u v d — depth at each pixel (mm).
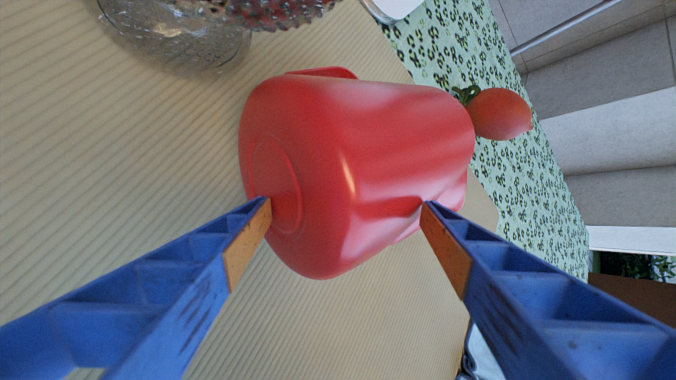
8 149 97
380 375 197
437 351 242
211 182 138
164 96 128
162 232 123
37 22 105
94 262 108
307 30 185
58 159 105
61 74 107
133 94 121
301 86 85
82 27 113
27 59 102
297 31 179
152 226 121
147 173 121
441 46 306
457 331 265
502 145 389
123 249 114
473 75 351
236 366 137
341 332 179
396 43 253
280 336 153
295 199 96
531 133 474
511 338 52
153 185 122
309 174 84
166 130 127
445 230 84
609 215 702
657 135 644
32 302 97
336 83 95
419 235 242
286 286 158
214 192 138
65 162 106
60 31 108
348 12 211
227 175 143
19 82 100
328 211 82
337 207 80
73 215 106
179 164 129
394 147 91
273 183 107
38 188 101
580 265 596
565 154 794
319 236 90
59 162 105
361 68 215
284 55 171
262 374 145
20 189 98
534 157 473
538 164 483
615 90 644
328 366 170
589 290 57
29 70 102
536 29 821
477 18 374
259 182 119
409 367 217
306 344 162
